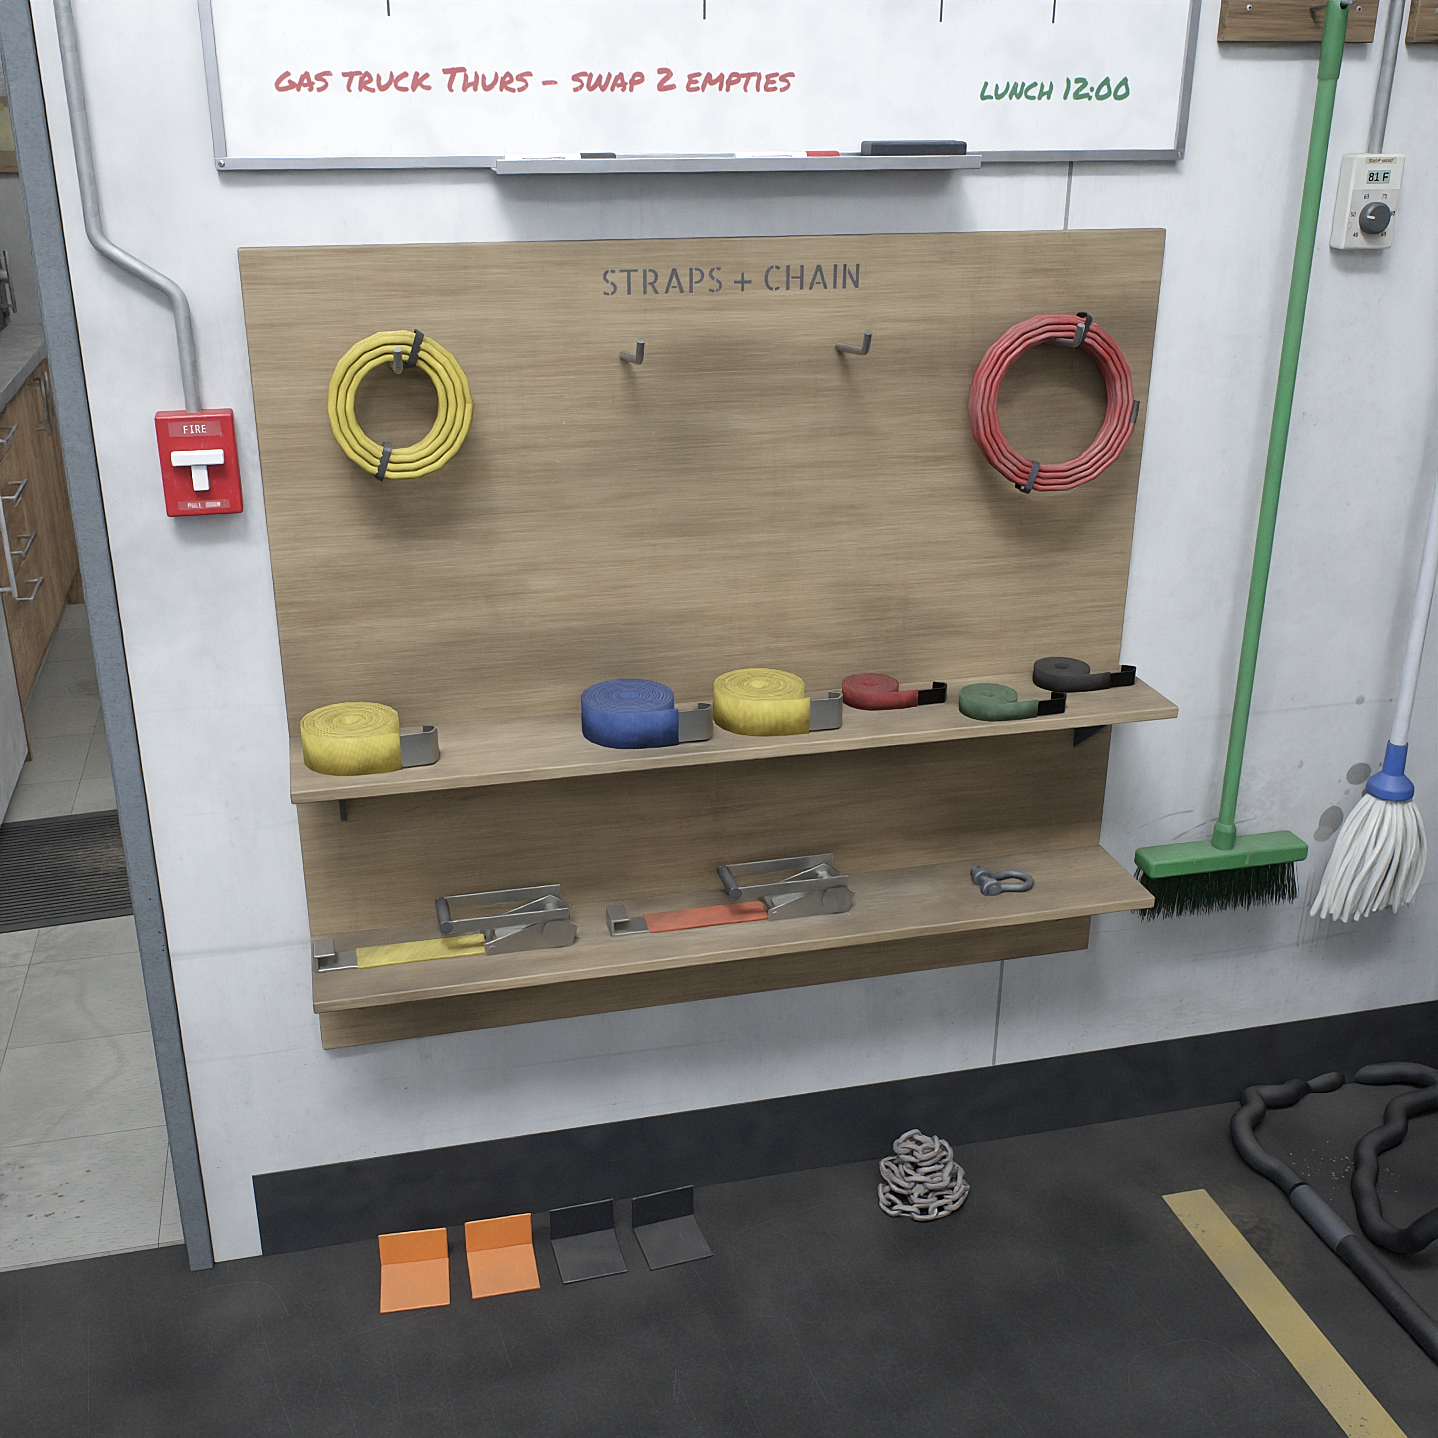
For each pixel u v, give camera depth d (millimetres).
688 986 2399
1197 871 2428
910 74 1980
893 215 2052
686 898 2318
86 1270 2385
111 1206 2518
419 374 1965
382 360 1888
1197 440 2282
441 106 1863
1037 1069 2647
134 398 1912
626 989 2374
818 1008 2495
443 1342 2254
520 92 1878
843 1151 2612
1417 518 2423
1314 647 2467
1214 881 2461
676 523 2119
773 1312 2311
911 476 2175
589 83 1893
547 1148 2466
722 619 2187
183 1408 2142
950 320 2105
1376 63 2134
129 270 1837
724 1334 2270
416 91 1850
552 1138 2461
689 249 1987
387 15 1813
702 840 2310
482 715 2154
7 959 3206
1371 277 2252
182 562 1998
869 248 2042
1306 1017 2755
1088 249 2115
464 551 2063
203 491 1938
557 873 2273
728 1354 2235
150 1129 2699
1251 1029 2730
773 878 2364
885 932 2234
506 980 2114
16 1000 3067
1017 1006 2590
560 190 1941
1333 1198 2548
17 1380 2186
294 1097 2326
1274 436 2210
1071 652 2342
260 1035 2275
